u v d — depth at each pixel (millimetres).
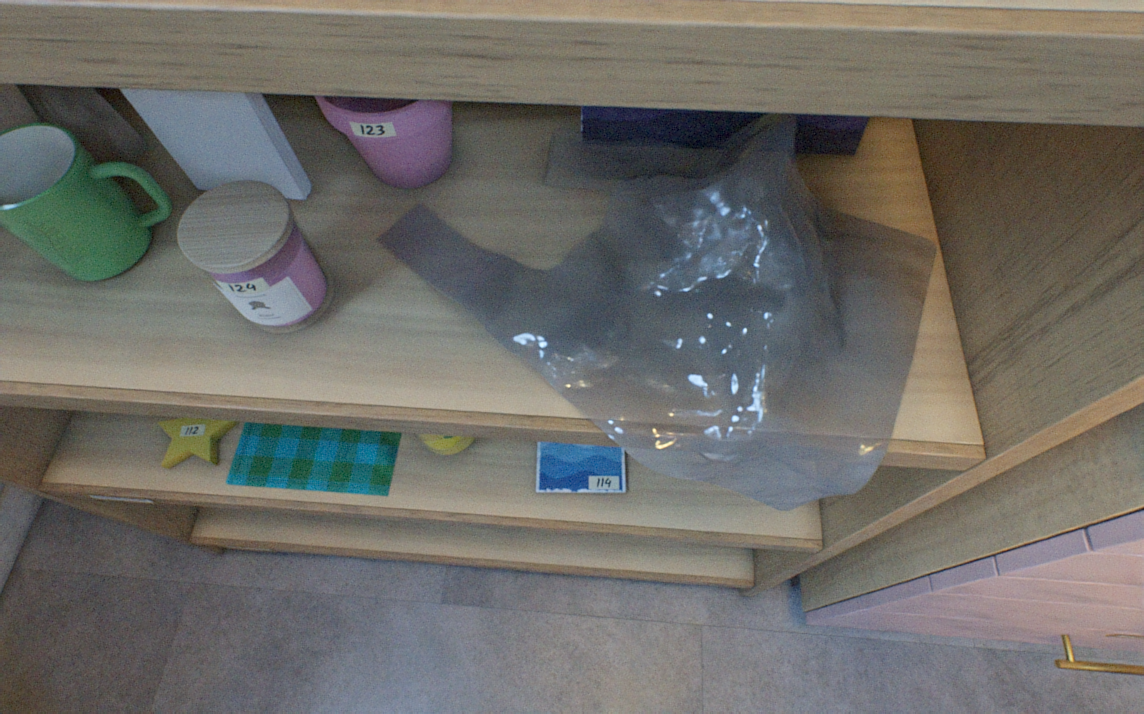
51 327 504
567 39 177
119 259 513
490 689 1093
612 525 761
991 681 1084
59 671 1117
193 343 495
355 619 1147
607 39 176
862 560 833
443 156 547
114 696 1098
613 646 1119
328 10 175
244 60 191
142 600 1168
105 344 496
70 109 522
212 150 514
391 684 1099
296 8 176
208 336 497
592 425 458
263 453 809
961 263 489
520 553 1078
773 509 766
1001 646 1108
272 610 1157
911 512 571
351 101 535
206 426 811
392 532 1097
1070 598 629
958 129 505
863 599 828
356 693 1094
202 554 1204
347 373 480
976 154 478
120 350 493
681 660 1107
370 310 505
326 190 562
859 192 549
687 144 567
